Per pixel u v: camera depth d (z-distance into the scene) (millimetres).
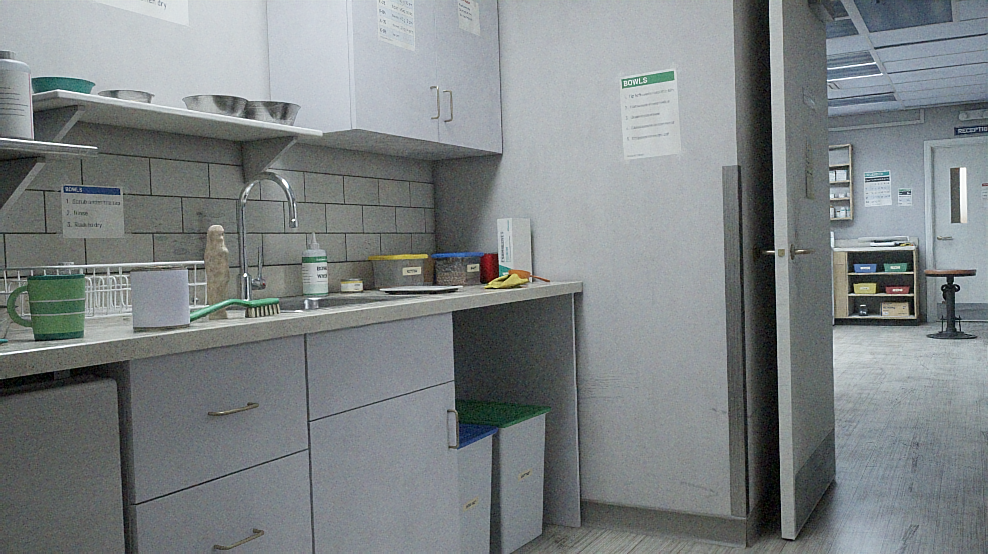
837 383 6143
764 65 3304
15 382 1428
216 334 1635
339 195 2951
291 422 1848
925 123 10144
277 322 1779
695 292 2977
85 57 2117
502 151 3318
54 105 1873
